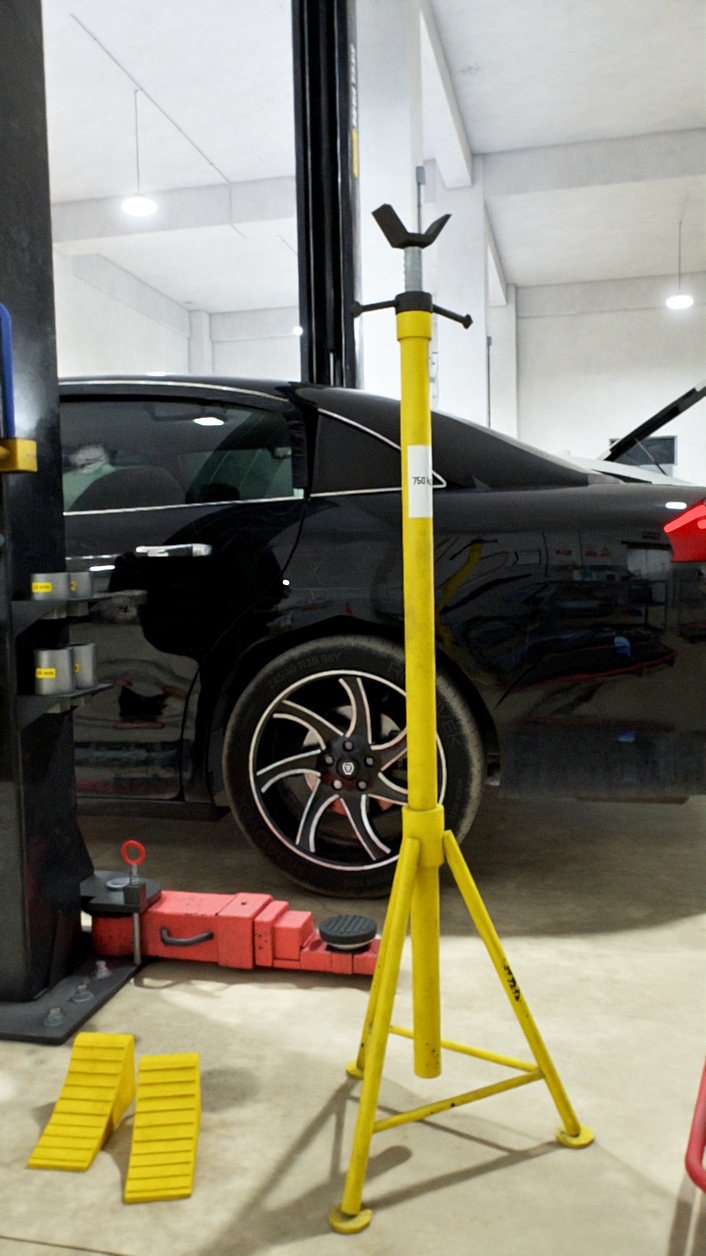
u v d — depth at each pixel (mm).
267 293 14315
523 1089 1582
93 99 8249
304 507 2490
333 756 2487
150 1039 1778
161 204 10314
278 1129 1486
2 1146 1459
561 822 3162
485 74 7977
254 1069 1664
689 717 2381
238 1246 1234
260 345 15315
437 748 2395
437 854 1406
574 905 2409
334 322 4793
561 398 14350
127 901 2052
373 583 2397
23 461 1797
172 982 2018
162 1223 1280
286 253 12481
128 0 6090
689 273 13754
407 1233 1250
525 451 2569
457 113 8446
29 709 1851
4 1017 1839
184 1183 1343
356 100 4782
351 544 2424
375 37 5365
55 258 10854
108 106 8381
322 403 2595
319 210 4910
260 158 9531
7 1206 1321
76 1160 1402
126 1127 1501
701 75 8078
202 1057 1708
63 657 1853
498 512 2389
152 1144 1405
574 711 2387
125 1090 1543
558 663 2359
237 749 2507
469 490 2482
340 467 2594
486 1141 1443
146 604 2536
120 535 2572
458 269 9659
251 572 2472
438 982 1431
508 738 2404
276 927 2027
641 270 13591
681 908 2371
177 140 9084
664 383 14016
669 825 3098
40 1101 1579
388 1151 1424
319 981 2007
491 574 2358
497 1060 1478
